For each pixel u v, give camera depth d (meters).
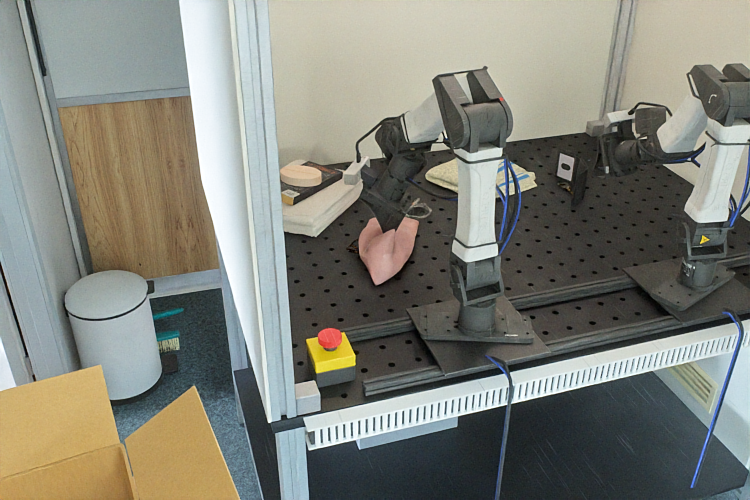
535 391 1.290
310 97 1.907
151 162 2.692
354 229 1.710
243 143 0.933
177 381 2.497
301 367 1.291
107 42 2.449
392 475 1.852
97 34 2.428
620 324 1.404
